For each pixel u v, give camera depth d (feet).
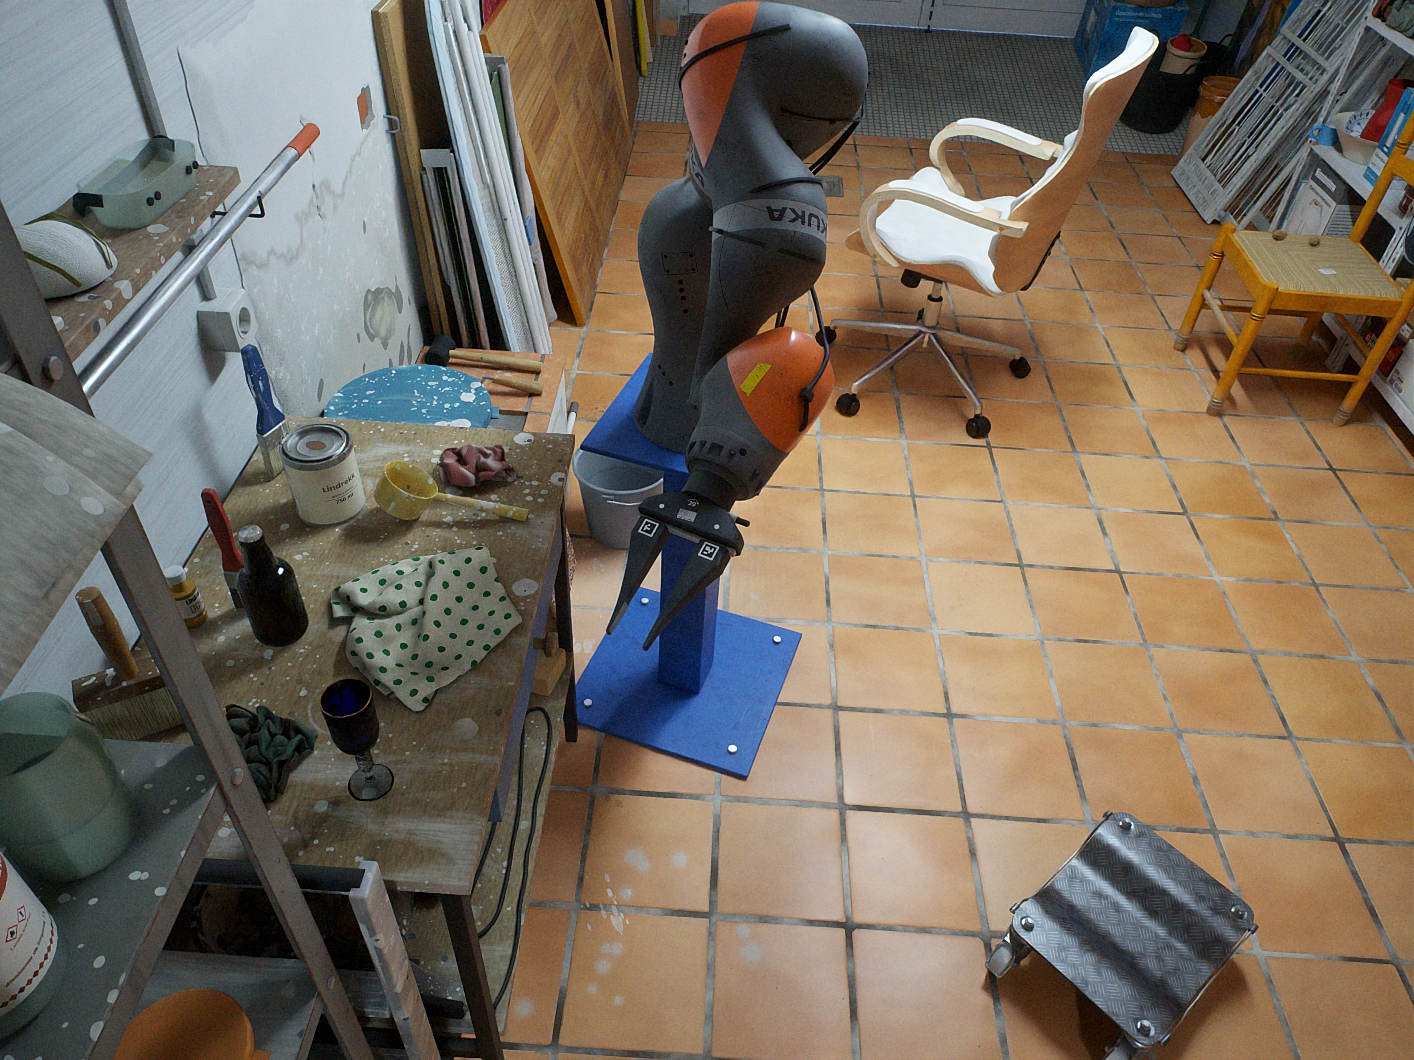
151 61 4.278
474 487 5.208
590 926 6.243
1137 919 6.153
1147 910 6.176
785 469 9.681
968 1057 5.774
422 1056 3.971
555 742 6.047
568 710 6.998
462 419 6.127
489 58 8.782
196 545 4.925
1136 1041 5.500
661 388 5.741
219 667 4.268
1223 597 8.658
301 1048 3.005
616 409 6.125
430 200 7.628
